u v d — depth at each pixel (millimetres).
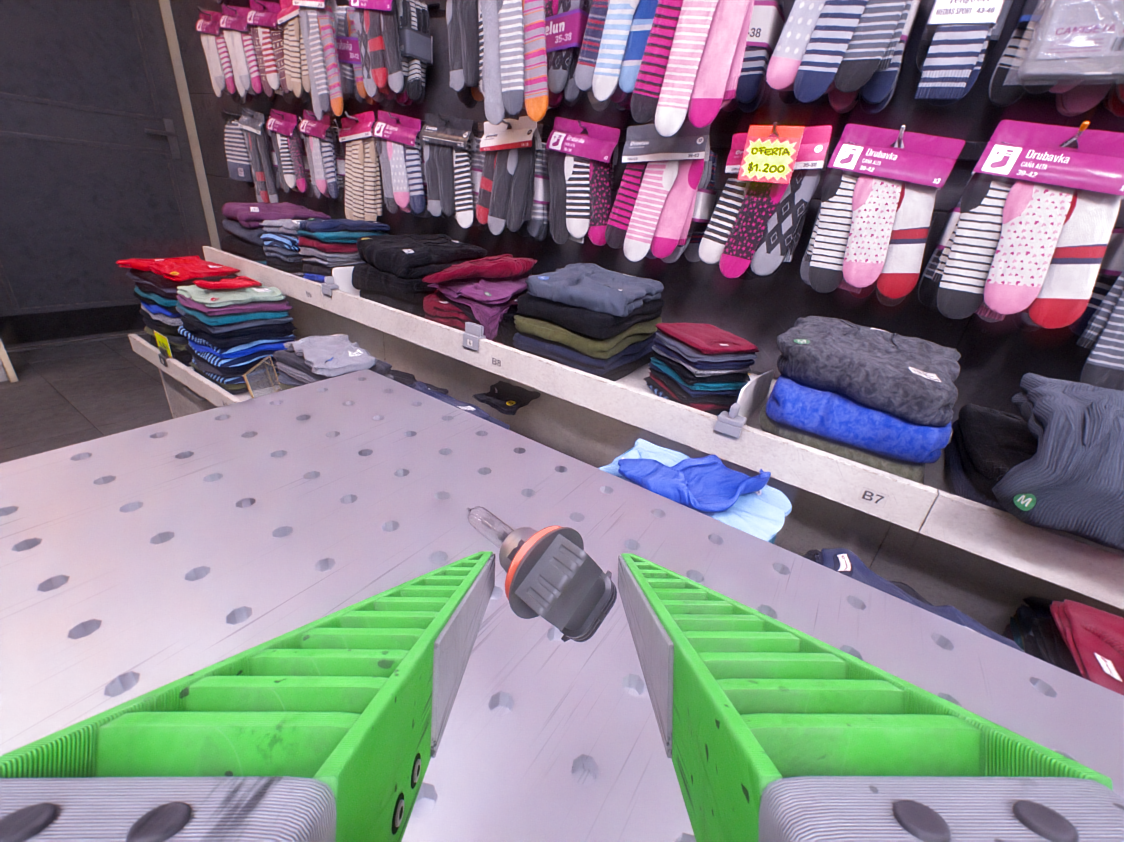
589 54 1061
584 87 1091
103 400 1946
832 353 757
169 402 1799
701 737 70
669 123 917
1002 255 742
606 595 156
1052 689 277
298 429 448
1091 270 696
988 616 851
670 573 137
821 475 745
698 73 872
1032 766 56
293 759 58
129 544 298
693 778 74
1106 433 525
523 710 231
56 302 2348
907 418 699
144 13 2287
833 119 993
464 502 374
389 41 1367
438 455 433
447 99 1528
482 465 426
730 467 1044
